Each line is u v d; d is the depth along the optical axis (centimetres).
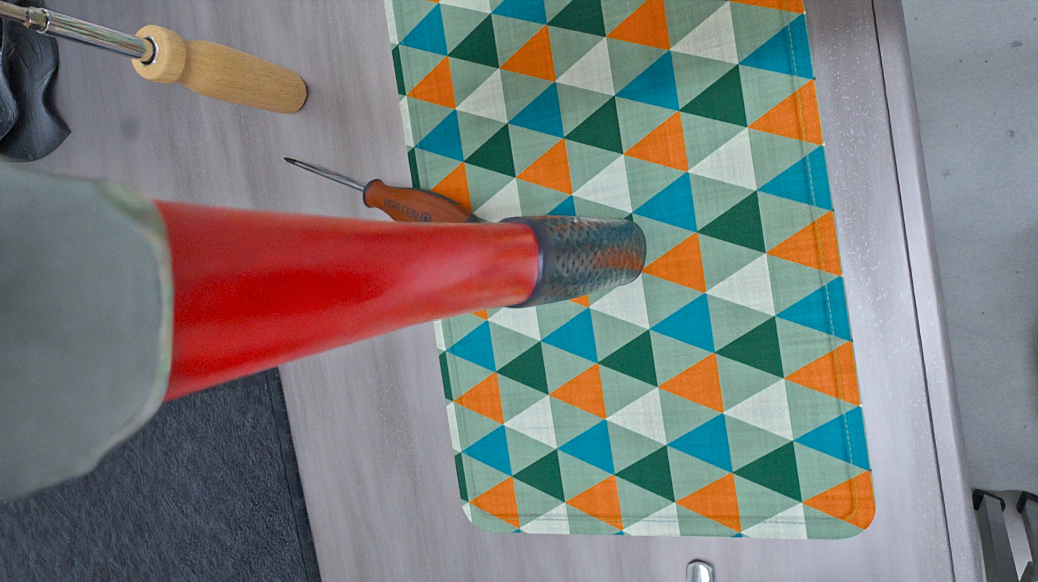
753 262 31.1
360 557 42.1
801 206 30.1
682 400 33.0
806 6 29.7
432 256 13.6
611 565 35.4
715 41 31.1
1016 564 101.3
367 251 11.5
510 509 37.3
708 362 32.3
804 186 30.0
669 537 34.0
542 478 36.3
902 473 29.6
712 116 31.4
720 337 32.0
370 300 11.6
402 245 12.6
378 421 40.7
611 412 34.5
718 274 31.8
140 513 49.4
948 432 28.8
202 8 43.9
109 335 6.7
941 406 28.8
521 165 35.4
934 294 28.6
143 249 7.0
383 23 38.4
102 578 51.8
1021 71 96.5
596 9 33.2
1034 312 98.0
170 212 7.9
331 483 42.6
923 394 29.0
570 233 21.7
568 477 35.7
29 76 50.8
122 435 7.1
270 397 43.5
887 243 29.1
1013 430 100.2
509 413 36.8
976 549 28.8
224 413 45.2
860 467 30.0
